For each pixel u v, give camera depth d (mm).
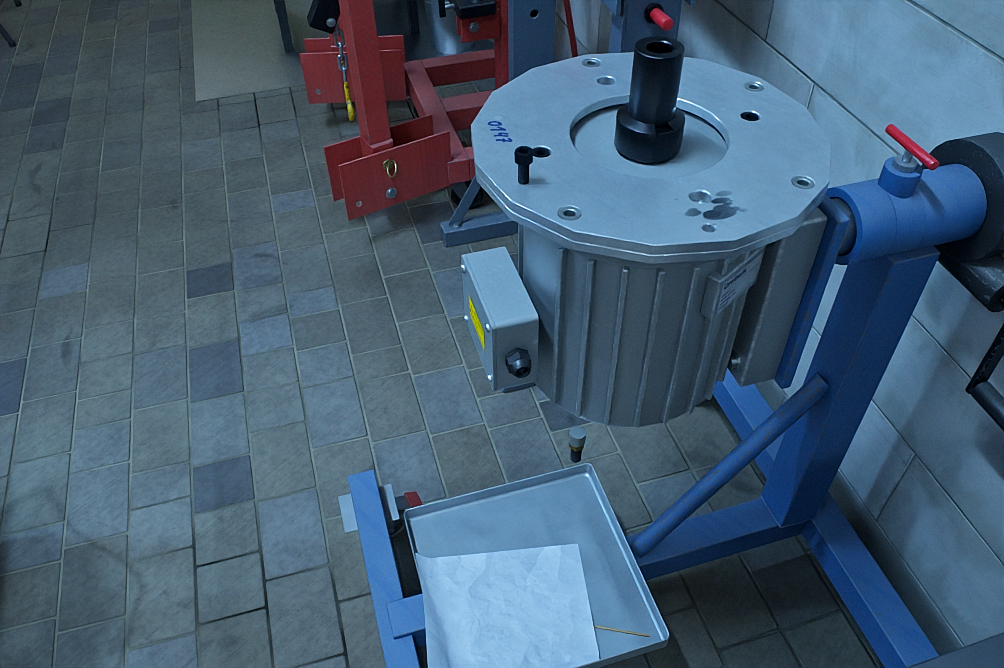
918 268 982
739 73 849
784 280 806
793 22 1360
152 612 1453
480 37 2215
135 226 2267
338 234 2232
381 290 2065
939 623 1319
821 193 704
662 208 682
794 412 1173
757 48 1480
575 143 784
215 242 2212
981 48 1003
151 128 2642
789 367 893
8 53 3056
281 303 2035
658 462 1680
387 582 1322
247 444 1723
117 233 2246
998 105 997
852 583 1302
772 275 798
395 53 2414
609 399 852
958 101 1057
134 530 1575
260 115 2691
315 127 2632
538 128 774
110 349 1926
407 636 1257
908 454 1309
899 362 1286
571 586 1299
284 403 1802
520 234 884
